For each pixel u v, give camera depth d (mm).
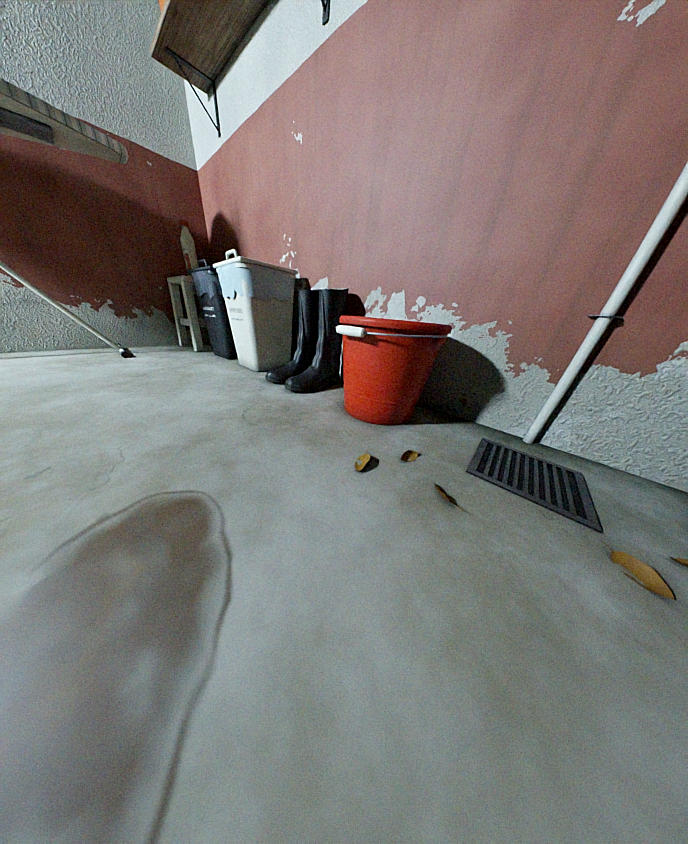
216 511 274
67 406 499
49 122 652
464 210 475
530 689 153
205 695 140
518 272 451
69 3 691
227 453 386
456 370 600
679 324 338
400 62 456
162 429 441
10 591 178
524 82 358
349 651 166
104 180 930
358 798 111
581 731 136
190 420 486
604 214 353
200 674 148
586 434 461
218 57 750
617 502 348
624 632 187
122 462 341
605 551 263
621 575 236
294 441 441
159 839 96
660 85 278
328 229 723
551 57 329
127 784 108
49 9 670
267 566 219
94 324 1087
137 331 1224
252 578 208
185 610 180
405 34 434
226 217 1097
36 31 672
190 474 330
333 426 516
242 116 809
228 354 1089
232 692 142
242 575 209
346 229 680
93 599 180
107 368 804
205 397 616
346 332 437
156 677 144
